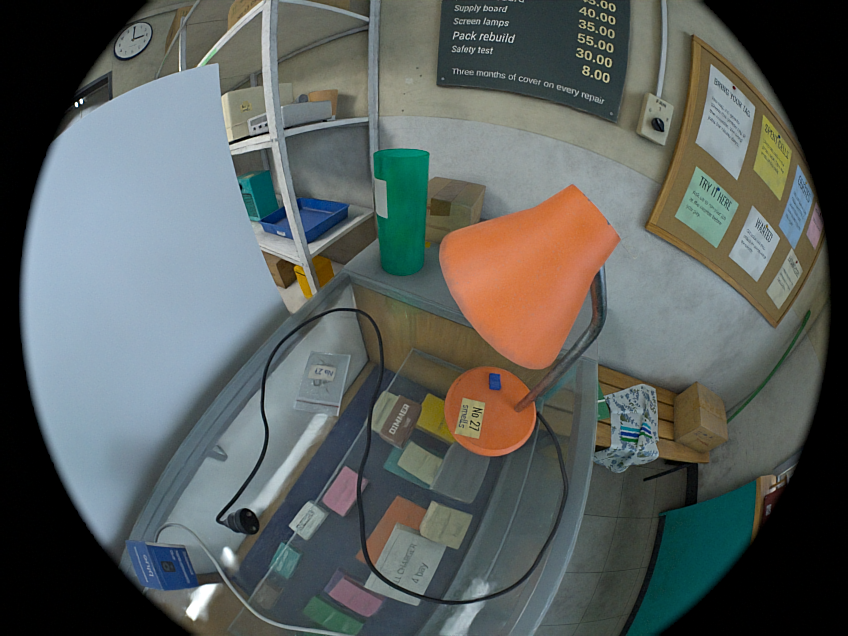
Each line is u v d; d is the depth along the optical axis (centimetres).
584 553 52.2
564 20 22.4
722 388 50.9
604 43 22.0
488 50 36.8
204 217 24.8
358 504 19.7
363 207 89.4
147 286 18.0
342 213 78.1
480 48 37.1
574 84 34.2
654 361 70.3
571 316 10.9
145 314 18.2
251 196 71.8
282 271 99.8
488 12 28.3
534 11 23.7
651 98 24.0
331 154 79.6
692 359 57.8
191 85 12.0
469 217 50.8
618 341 75.2
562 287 10.0
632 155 38.7
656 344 65.9
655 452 51.5
